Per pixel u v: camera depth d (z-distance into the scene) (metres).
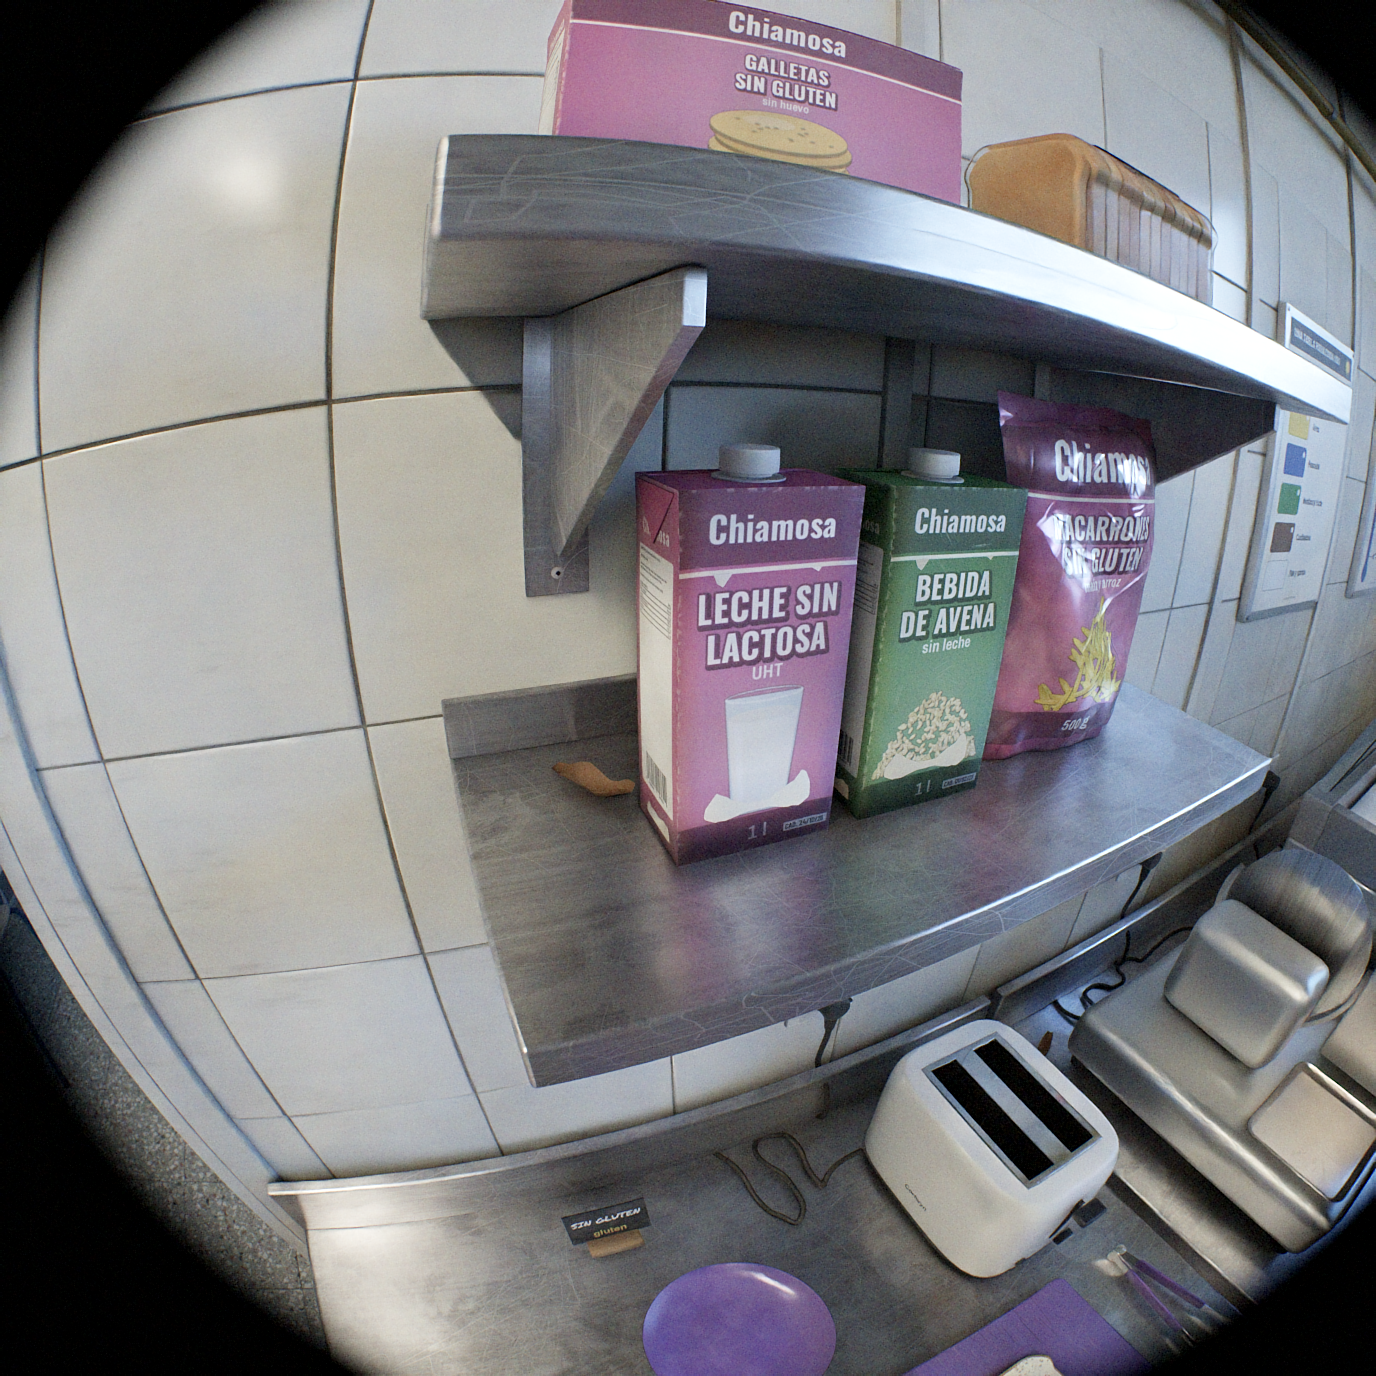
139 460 0.293
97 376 0.260
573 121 0.212
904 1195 0.626
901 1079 0.642
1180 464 0.446
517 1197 0.604
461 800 0.398
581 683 0.462
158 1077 0.397
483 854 0.354
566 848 0.366
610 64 0.206
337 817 0.427
